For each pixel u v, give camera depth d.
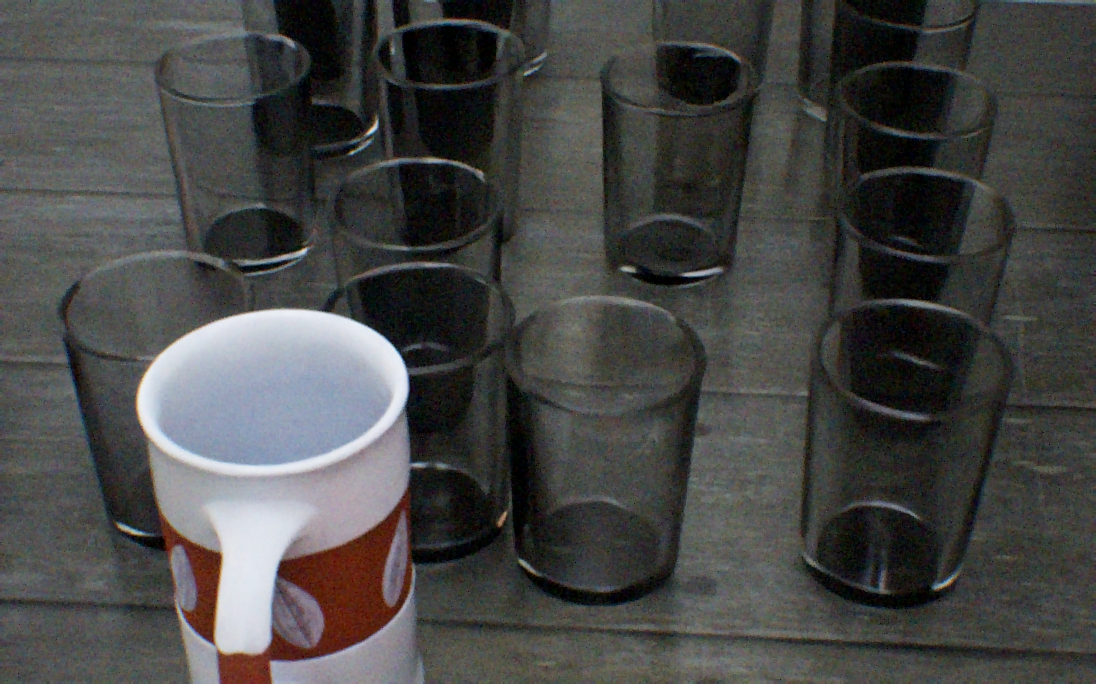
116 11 1.075
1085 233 0.874
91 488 0.707
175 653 0.632
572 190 0.903
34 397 0.756
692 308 0.816
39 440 0.732
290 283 0.830
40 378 0.767
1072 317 0.813
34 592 0.657
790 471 0.720
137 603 0.653
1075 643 0.641
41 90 0.989
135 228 0.869
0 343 0.788
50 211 0.882
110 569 0.668
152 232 0.866
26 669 0.625
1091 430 0.744
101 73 1.007
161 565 0.670
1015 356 0.788
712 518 0.696
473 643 0.638
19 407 0.750
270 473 0.504
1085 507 0.703
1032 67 1.024
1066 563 0.676
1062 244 0.865
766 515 0.697
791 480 0.715
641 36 1.053
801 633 0.644
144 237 0.862
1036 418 0.751
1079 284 0.836
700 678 0.625
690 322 0.807
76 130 0.951
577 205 0.891
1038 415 0.752
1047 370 0.779
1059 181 0.916
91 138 0.944
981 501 0.706
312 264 0.844
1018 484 0.714
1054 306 0.821
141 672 0.625
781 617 0.651
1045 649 0.638
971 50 1.042
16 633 0.640
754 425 0.745
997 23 1.073
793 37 1.054
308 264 0.844
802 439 0.737
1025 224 0.880
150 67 1.013
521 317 0.809
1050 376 0.775
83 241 0.859
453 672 0.626
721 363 0.781
